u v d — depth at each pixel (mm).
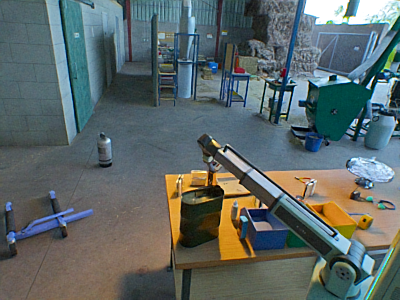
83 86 4851
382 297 802
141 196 3004
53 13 3522
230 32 14189
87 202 2843
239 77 6571
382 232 1427
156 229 2529
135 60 13999
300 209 1114
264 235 1218
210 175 1693
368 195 1761
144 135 4689
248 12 13362
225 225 1402
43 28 3396
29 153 3793
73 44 4242
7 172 3292
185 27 6583
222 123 5565
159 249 2303
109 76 8446
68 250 2231
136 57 13944
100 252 2233
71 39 4135
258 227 1398
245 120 5852
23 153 3782
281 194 1155
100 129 4824
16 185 3049
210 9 13814
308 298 1024
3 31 3338
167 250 2299
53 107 3837
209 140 1354
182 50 6966
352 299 1023
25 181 3135
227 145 1276
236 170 1254
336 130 4713
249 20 14401
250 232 1283
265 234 1216
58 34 3707
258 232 1205
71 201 2841
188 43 6807
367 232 1420
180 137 4707
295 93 8940
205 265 1187
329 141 4704
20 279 1954
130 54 13831
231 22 14260
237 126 5447
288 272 1904
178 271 1853
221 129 5221
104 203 2845
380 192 1805
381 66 4437
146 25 13370
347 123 4635
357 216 1544
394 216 1565
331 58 14621
